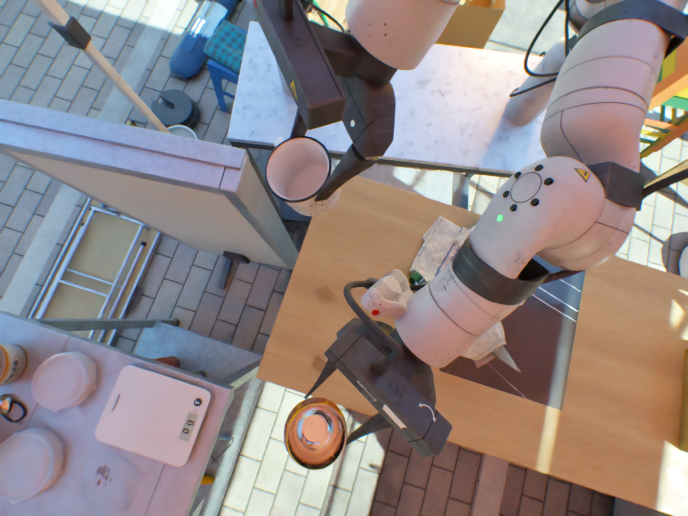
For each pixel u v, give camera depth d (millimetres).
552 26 2014
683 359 754
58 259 1603
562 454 705
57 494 692
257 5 242
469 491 1500
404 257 777
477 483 1507
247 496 1464
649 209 1803
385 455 1516
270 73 884
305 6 630
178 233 1038
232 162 521
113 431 702
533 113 831
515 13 2023
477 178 1801
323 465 389
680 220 1796
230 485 1470
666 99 1447
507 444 705
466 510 1484
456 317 279
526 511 1492
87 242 1638
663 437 719
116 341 1570
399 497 1485
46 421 718
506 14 2019
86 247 1633
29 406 722
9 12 1898
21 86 1810
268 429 1520
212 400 738
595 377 739
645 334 762
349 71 270
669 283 788
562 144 262
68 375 713
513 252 239
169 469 708
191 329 1594
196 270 1649
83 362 721
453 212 803
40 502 688
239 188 531
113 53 1870
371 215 794
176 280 1636
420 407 269
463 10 1219
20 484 675
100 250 1633
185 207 686
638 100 232
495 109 888
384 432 1535
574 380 736
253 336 1598
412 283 761
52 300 1578
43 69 1835
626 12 243
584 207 213
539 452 704
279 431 1520
